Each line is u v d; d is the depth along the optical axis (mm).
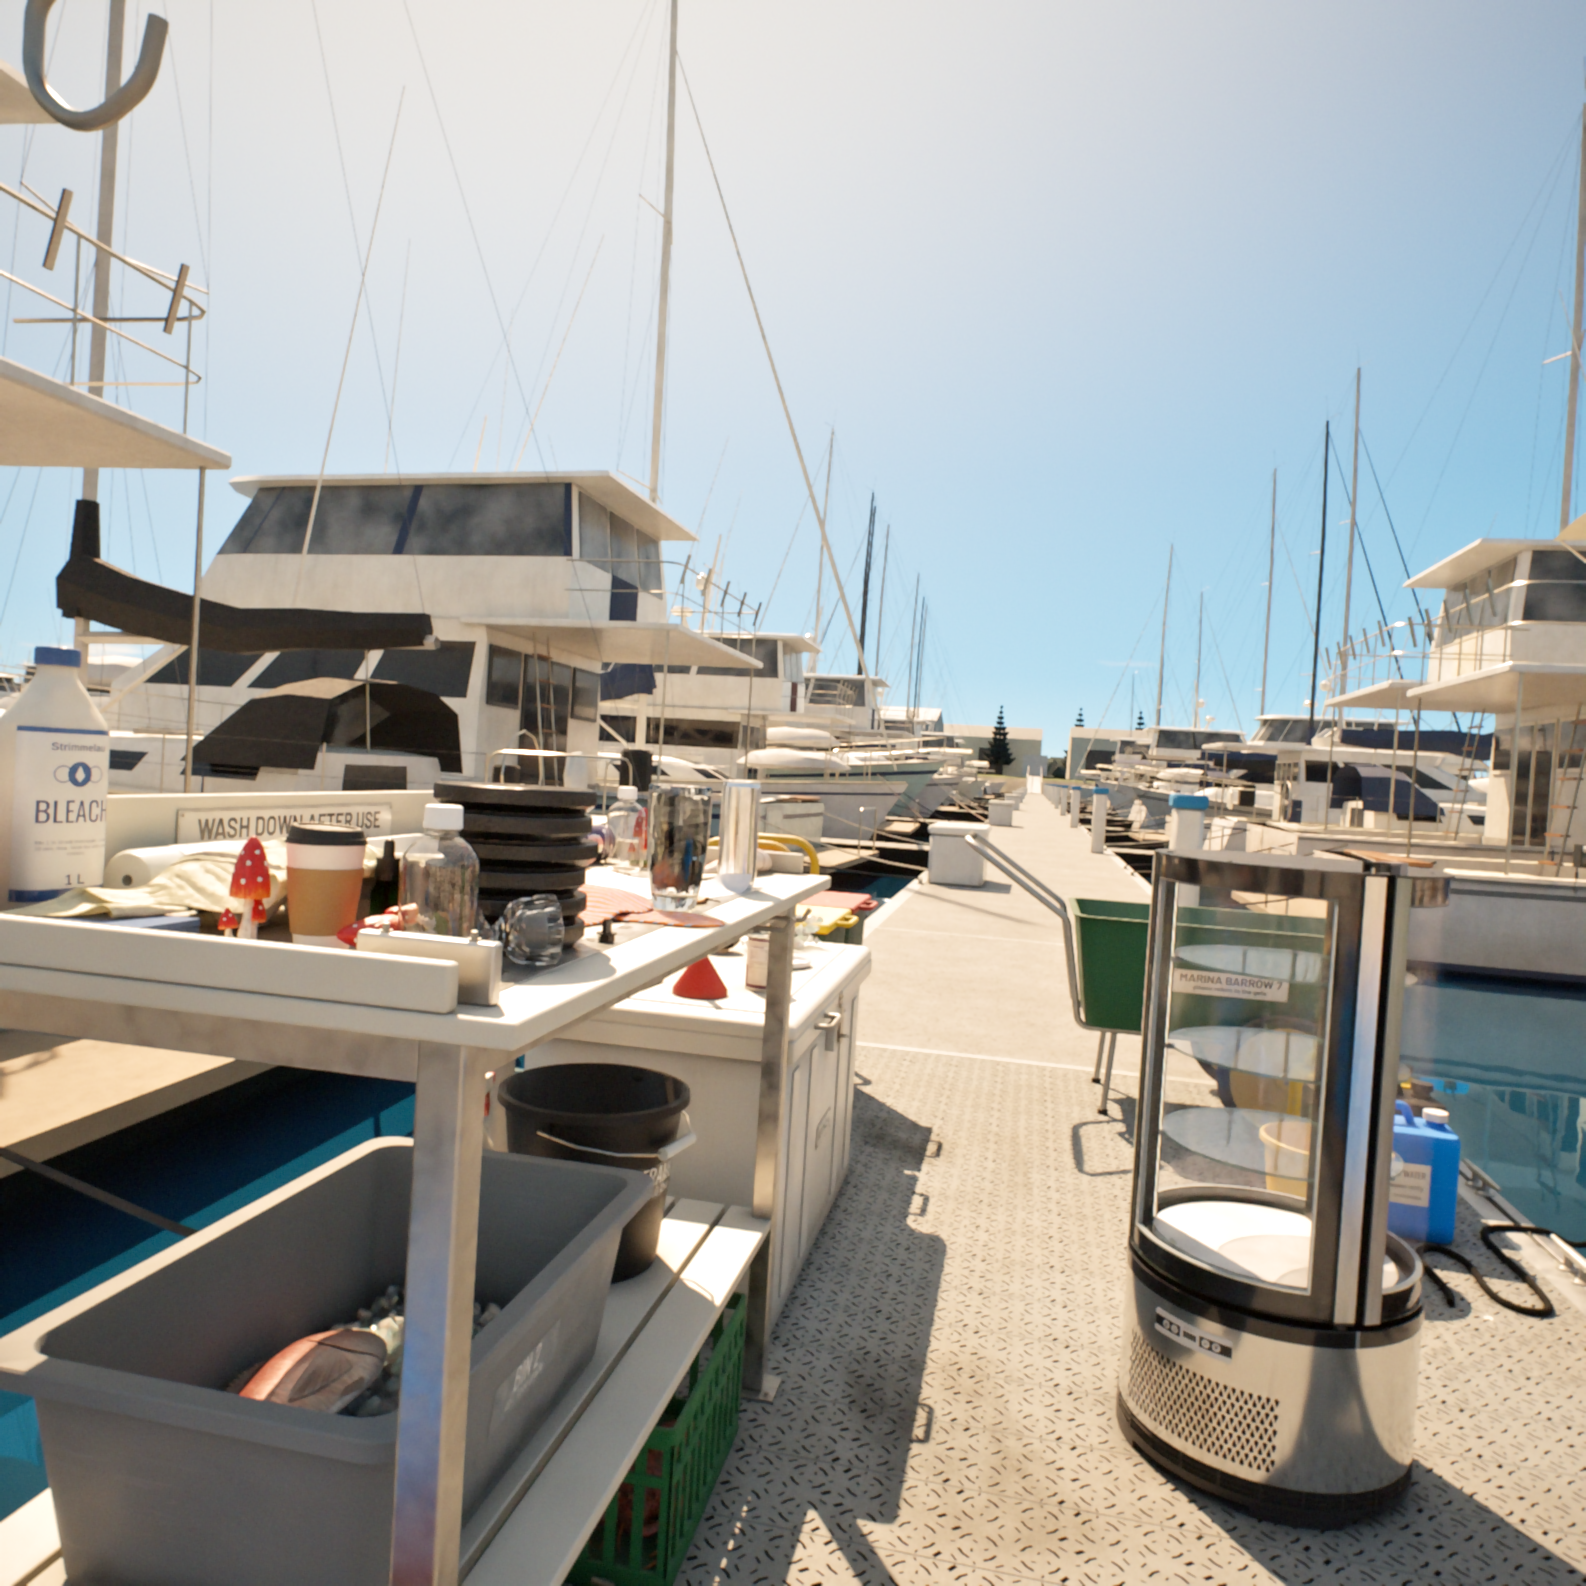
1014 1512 1676
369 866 1064
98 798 1075
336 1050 840
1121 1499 1722
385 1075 832
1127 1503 1713
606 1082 1880
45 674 1043
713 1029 2104
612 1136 1626
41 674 1043
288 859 964
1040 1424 1910
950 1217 2785
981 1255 2574
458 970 795
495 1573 1067
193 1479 964
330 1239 1432
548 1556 1094
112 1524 990
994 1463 1793
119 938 837
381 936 833
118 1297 1106
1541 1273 2666
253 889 925
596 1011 1074
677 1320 1571
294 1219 1368
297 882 956
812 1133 2426
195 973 824
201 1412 924
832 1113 2713
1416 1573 1597
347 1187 1473
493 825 1006
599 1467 1236
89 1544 999
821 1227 2676
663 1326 1552
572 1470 1228
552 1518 1149
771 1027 1938
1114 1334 2241
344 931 936
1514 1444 1938
